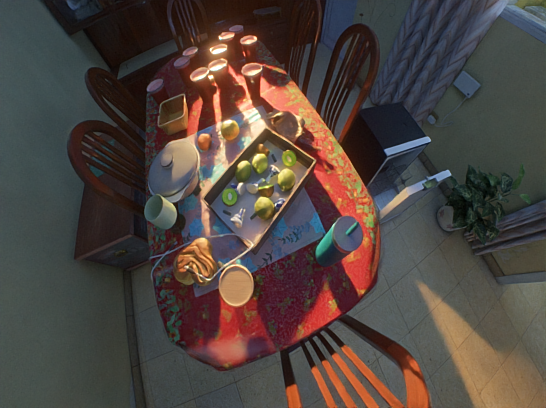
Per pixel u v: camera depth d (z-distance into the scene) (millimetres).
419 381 247
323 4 2012
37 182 718
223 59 760
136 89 1609
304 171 658
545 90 619
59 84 943
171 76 979
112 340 921
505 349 929
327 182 646
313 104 1879
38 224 684
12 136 627
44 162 775
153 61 1510
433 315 1080
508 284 1092
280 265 551
